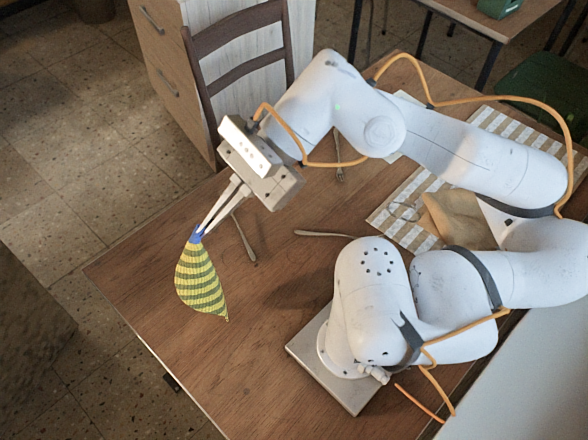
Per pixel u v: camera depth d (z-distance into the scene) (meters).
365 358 0.586
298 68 1.922
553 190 0.646
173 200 2.028
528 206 0.670
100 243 1.896
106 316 1.716
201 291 0.732
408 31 2.778
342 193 1.112
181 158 2.170
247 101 1.887
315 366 0.855
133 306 0.937
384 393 0.847
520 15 1.554
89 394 1.558
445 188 1.119
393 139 0.581
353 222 1.063
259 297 0.952
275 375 0.862
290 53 1.559
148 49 2.022
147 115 2.332
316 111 0.578
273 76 1.872
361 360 0.594
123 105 2.371
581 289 0.650
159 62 1.965
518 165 0.630
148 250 1.013
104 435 1.487
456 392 1.358
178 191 2.057
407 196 1.104
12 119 2.299
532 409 0.665
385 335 0.566
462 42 2.721
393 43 2.708
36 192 2.042
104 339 1.666
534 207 0.672
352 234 1.044
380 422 0.818
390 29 2.787
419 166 1.165
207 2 1.482
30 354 1.468
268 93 1.924
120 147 2.204
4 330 1.327
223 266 0.992
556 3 1.597
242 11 1.385
